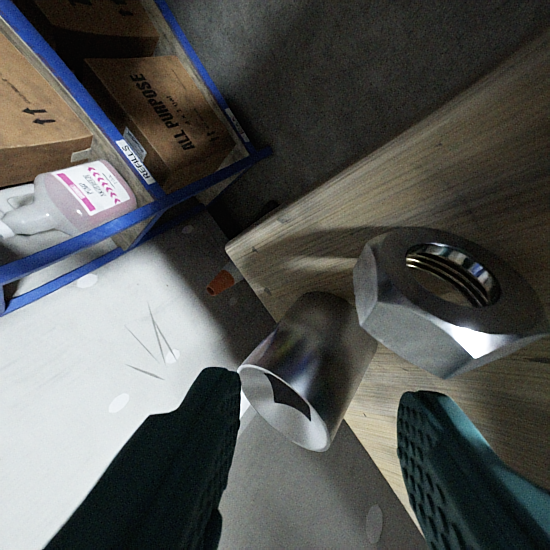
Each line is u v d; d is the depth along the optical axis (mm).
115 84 928
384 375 140
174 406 1191
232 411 87
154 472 54
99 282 1143
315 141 1080
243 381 124
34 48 802
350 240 110
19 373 979
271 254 140
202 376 84
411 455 82
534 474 122
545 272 83
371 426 169
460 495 57
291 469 940
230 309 1435
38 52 804
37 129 786
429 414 74
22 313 1010
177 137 996
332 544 730
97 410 1054
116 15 1014
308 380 102
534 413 108
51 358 1020
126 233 1087
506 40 741
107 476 55
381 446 173
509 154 74
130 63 978
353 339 118
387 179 91
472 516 55
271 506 886
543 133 70
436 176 83
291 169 1200
